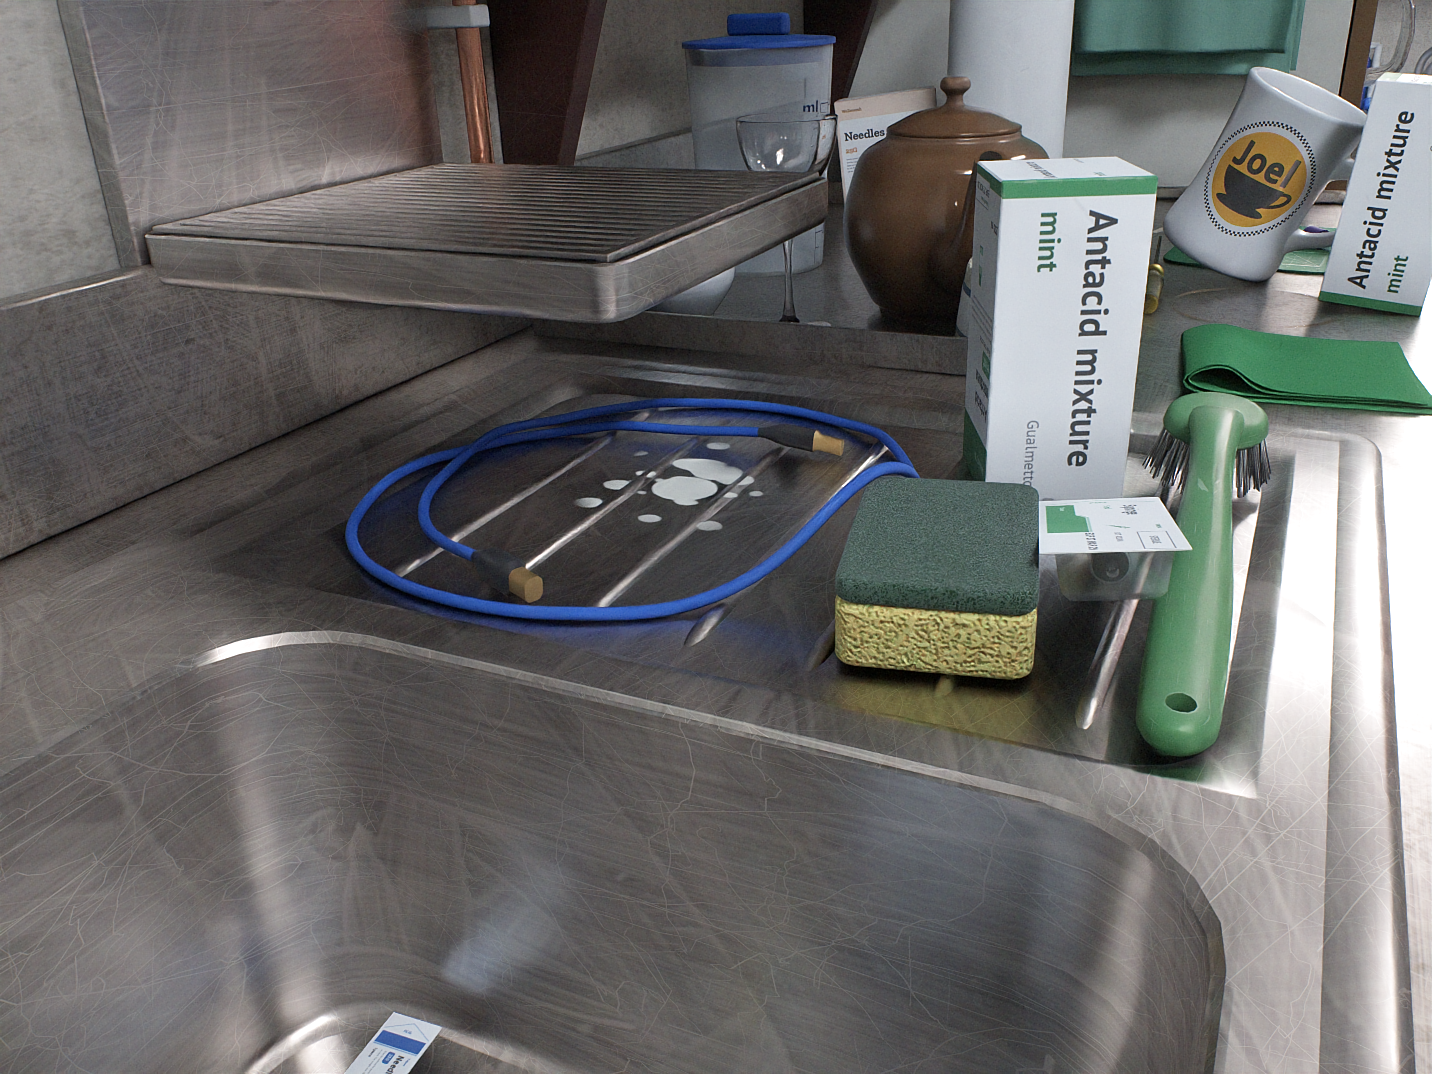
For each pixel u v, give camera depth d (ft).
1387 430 1.899
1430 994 0.861
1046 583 1.494
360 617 1.435
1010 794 1.090
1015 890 1.116
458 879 1.451
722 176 2.038
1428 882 0.966
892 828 1.153
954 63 3.283
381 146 2.228
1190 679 1.175
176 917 1.373
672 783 1.255
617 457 1.956
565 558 1.613
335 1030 1.544
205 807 1.395
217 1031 1.440
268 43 1.958
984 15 3.157
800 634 1.400
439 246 1.574
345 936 1.537
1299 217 2.723
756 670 1.330
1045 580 1.502
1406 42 4.352
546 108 2.543
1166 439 1.710
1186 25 3.504
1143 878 1.020
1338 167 2.651
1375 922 0.910
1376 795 1.048
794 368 2.328
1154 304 2.578
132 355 1.779
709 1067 1.367
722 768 1.220
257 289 1.722
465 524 1.707
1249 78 2.651
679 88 3.307
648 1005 1.378
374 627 1.411
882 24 4.174
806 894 1.225
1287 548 1.511
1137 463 1.847
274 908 1.485
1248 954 0.892
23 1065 1.217
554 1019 1.456
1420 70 13.249
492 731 1.345
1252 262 2.752
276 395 2.045
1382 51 13.607
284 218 1.813
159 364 1.824
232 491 1.847
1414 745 1.135
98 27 1.687
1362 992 0.848
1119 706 1.238
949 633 1.266
